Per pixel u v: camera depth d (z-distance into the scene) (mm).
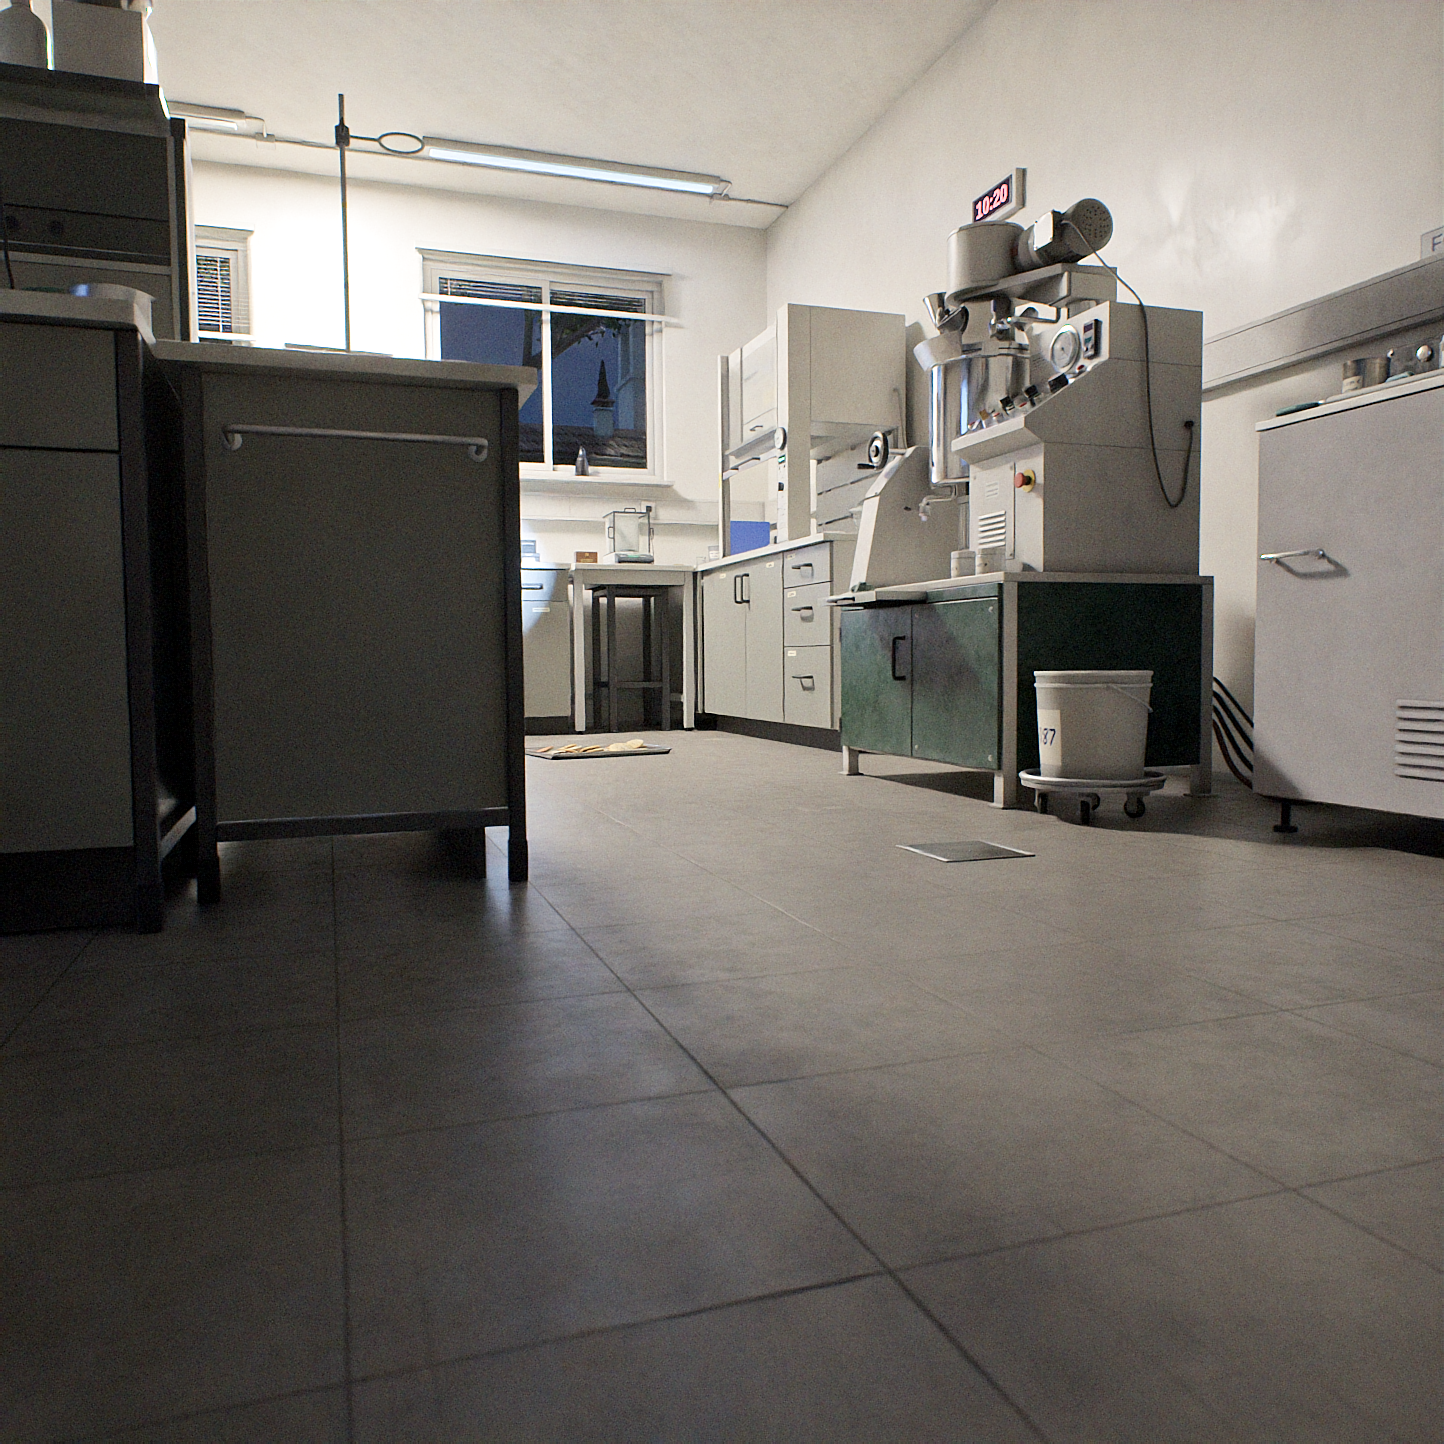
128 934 1655
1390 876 1997
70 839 1617
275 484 1888
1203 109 3520
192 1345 656
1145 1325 667
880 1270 729
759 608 5358
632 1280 720
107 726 1625
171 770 2031
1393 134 2904
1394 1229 775
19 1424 589
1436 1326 663
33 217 2185
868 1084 1047
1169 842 2380
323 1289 713
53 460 1586
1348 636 2277
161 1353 648
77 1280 726
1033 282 3329
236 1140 937
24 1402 606
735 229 6882
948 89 4923
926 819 2750
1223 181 3450
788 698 5055
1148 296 3775
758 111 5451
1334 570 2305
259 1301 700
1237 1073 1066
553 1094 1030
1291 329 3169
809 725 4843
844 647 3768
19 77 2083
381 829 1944
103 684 1620
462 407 1980
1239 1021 1216
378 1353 646
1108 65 3933
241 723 1889
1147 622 3047
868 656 3603
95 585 1611
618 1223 793
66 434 1590
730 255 6880
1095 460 3006
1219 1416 586
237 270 6071
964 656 3060
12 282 1923
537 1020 1242
